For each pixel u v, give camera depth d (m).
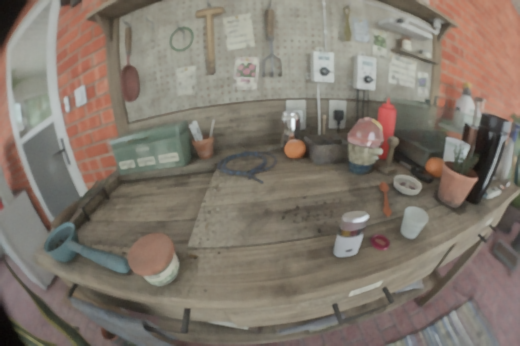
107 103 0.495
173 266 0.188
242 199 0.356
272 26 0.453
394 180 0.365
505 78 0.671
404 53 0.533
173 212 0.362
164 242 0.193
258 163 0.512
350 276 0.196
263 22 0.465
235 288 0.187
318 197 0.355
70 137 0.492
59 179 0.561
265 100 0.635
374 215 0.296
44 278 0.435
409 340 0.554
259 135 0.645
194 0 0.377
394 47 0.546
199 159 0.562
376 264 0.206
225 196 0.367
